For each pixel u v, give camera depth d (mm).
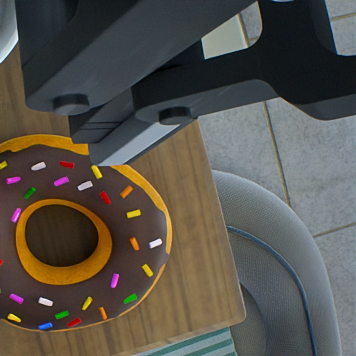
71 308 376
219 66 106
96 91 103
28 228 407
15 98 392
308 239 1096
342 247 1246
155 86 112
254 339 1212
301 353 1157
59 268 392
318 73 97
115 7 79
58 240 408
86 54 89
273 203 1083
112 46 87
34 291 377
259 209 1059
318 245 1245
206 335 1195
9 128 395
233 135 1207
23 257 380
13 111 394
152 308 416
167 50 89
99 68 94
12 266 371
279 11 100
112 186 365
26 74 104
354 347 1285
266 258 1062
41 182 364
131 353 423
